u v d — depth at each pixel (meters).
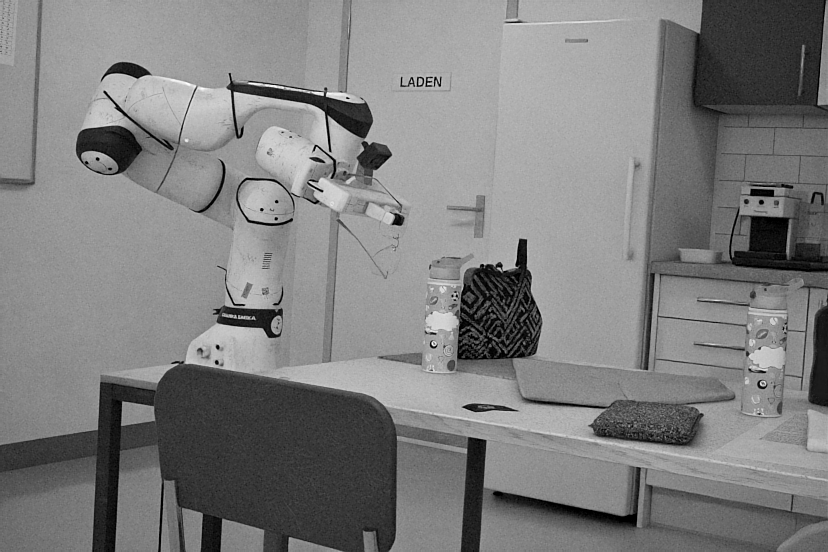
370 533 1.391
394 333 5.332
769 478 1.482
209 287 5.173
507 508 4.256
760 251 4.251
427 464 4.911
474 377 2.153
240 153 5.268
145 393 2.259
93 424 4.686
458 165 5.140
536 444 1.657
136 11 4.696
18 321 4.346
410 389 1.963
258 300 2.318
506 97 4.293
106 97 2.149
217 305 5.225
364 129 2.122
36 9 4.282
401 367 2.228
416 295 5.266
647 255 4.044
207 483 1.555
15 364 4.350
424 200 5.237
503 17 5.011
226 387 1.505
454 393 1.949
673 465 1.549
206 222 5.124
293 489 1.467
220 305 5.241
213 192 2.301
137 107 2.087
